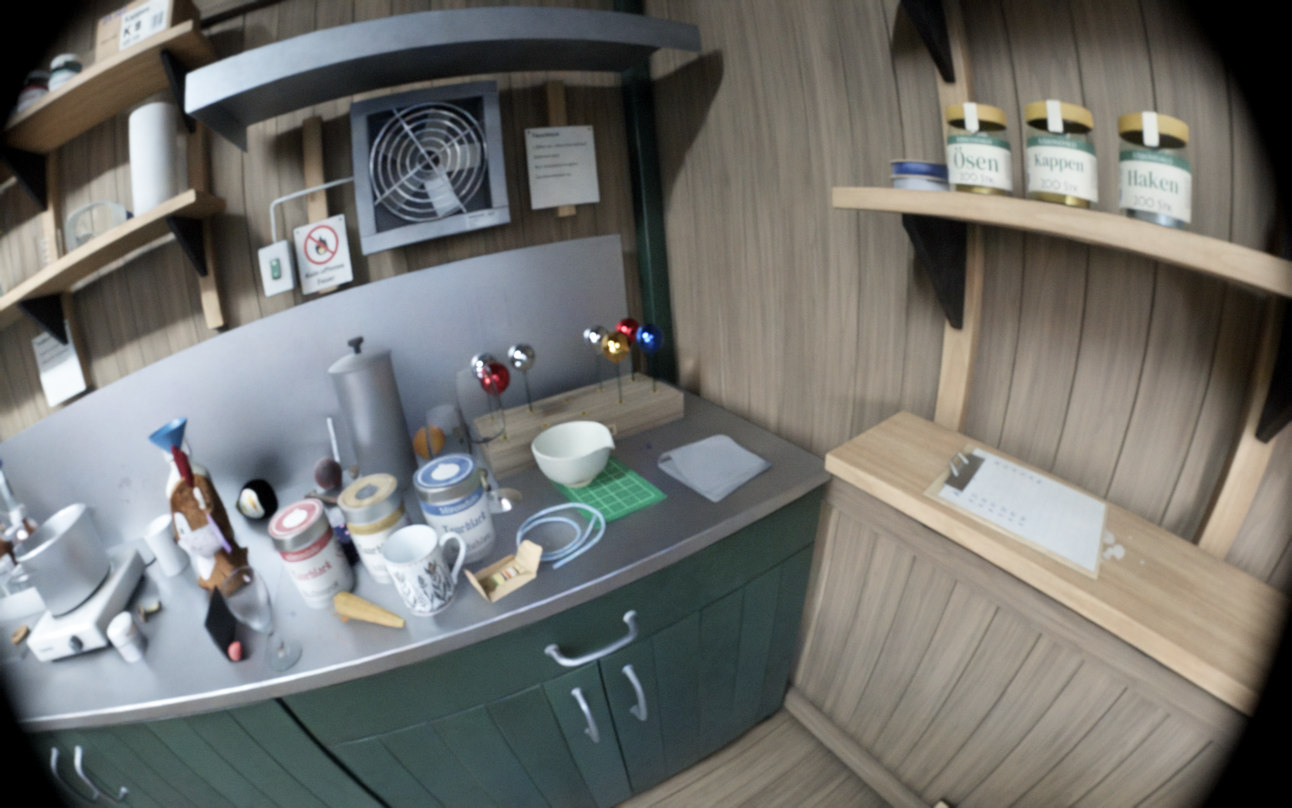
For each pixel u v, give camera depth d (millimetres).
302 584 494
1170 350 234
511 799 667
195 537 442
